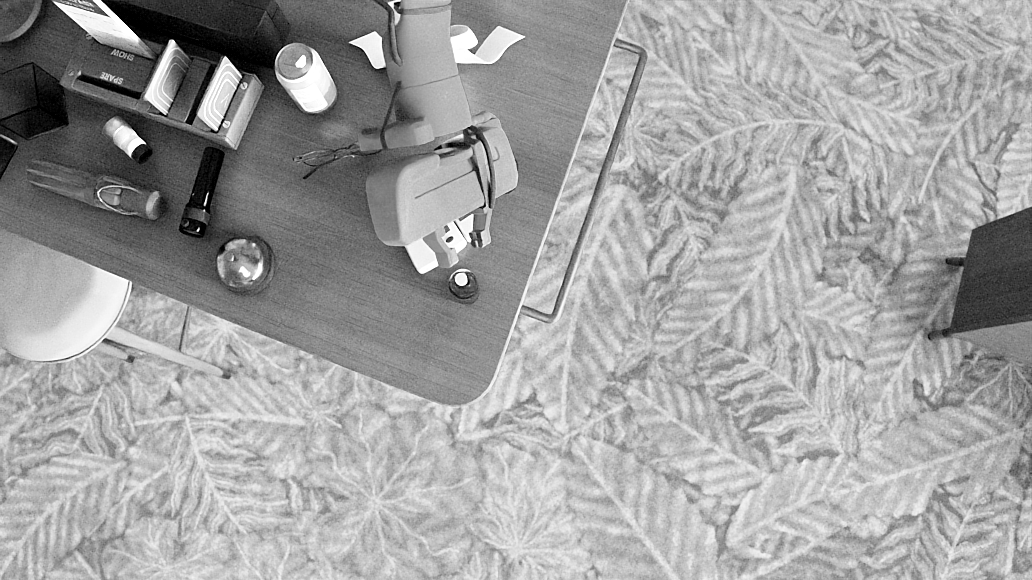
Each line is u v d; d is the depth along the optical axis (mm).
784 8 2001
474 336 970
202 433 1851
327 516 1808
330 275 989
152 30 1052
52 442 1858
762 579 1749
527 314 1024
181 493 1827
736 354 1844
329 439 1840
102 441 1855
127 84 999
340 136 1022
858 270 1870
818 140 1932
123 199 969
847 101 1949
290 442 1841
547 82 1026
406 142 631
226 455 1840
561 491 1802
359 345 972
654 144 1943
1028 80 1946
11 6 1055
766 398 1823
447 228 964
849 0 2000
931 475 1775
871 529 1759
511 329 971
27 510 1829
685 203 1914
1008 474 1768
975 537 1745
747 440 1807
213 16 961
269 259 981
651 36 1996
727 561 1759
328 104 1003
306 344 974
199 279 994
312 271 991
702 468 1800
